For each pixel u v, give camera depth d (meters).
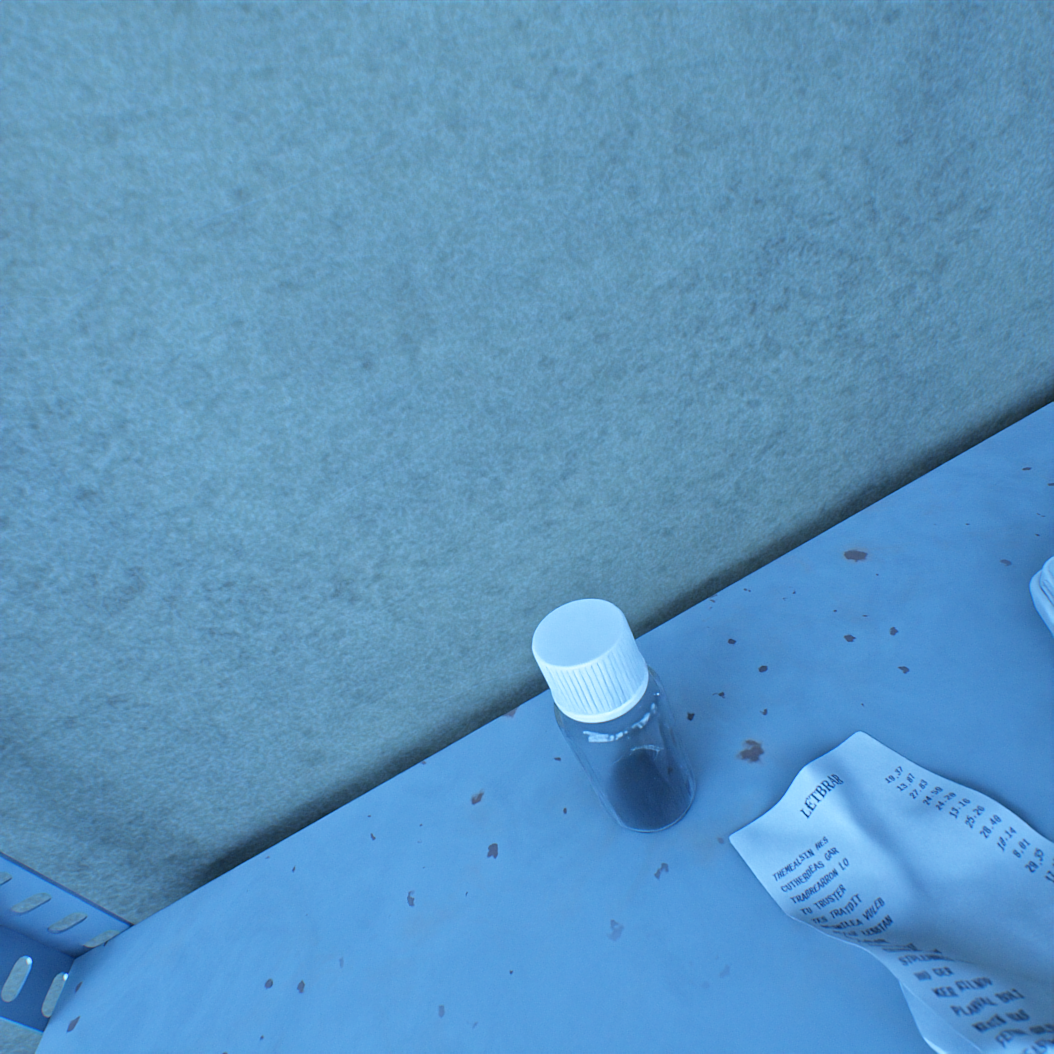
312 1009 0.184
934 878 0.148
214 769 0.262
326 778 0.287
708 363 0.257
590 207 0.210
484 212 0.199
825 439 0.301
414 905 0.201
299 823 0.295
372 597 0.251
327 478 0.221
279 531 0.224
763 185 0.229
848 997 0.136
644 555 0.294
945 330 0.296
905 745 0.180
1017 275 0.296
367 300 0.199
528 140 0.194
